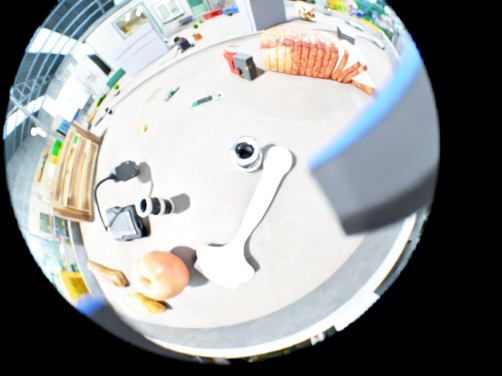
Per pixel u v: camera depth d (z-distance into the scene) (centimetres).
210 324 5.7
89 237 21.9
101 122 54.0
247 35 33.3
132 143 28.9
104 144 38.0
